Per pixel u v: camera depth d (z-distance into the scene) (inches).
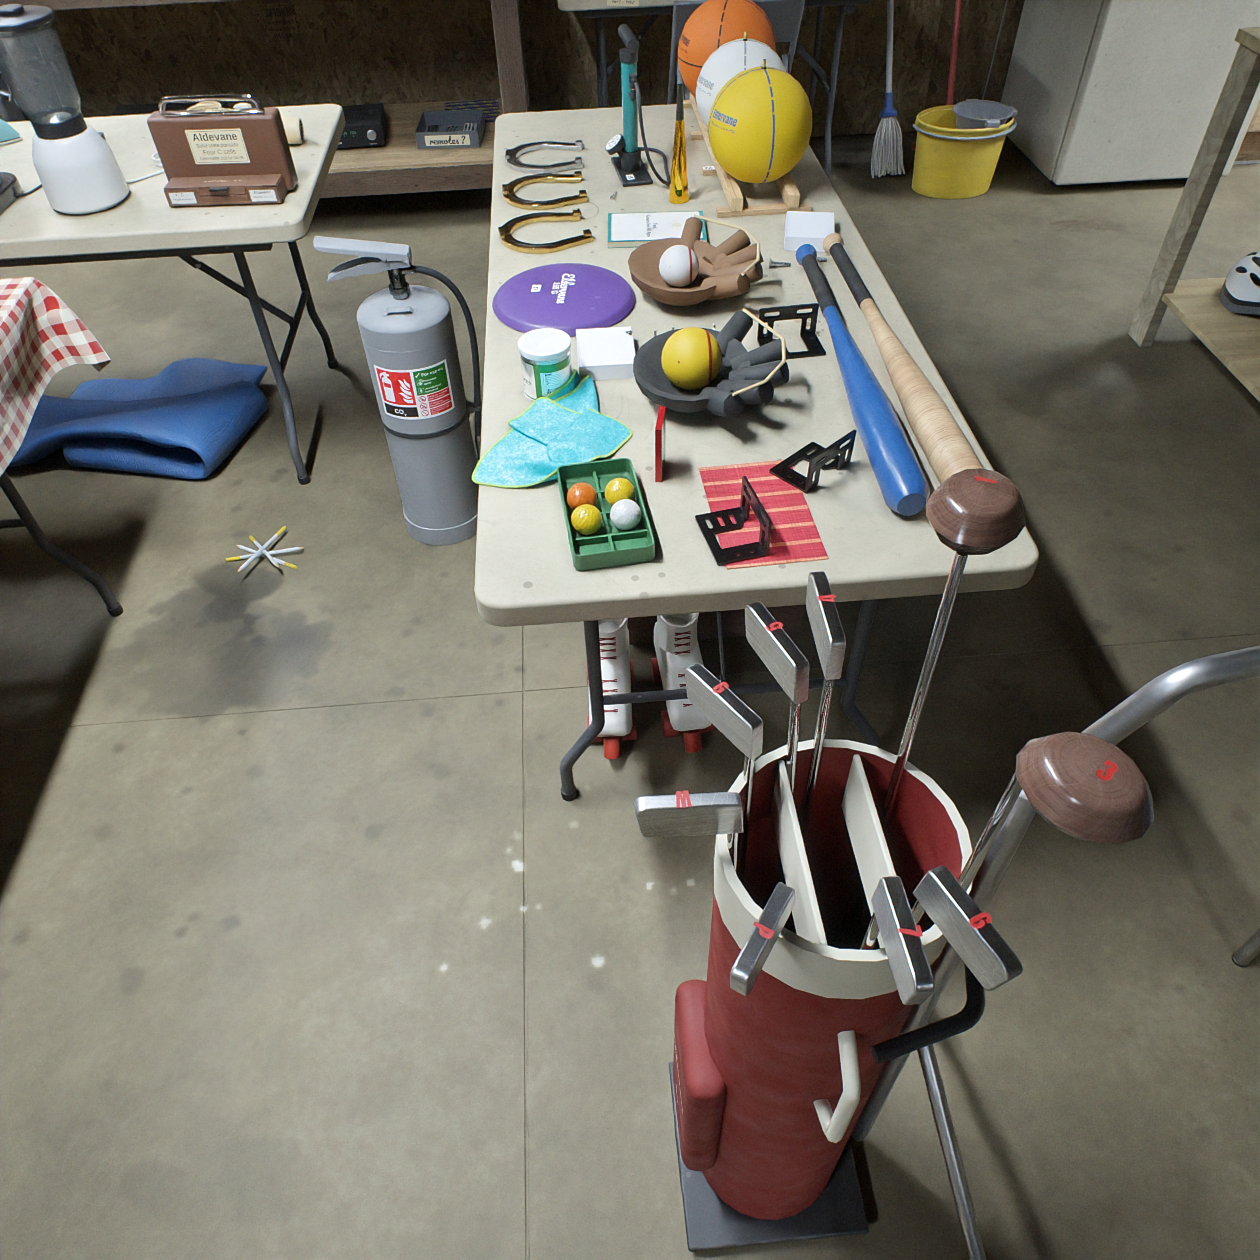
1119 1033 61.40
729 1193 52.17
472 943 66.70
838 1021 32.49
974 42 158.65
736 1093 41.31
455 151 142.03
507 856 71.37
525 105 136.07
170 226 80.61
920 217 145.27
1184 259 110.08
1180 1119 57.80
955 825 31.98
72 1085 60.74
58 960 66.55
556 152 89.82
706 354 57.46
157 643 87.40
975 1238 45.73
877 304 68.50
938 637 28.99
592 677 64.29
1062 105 144.53
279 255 141.64
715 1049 41.04
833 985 30.22
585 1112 58.93
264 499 101.61
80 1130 58.88
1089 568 91.24
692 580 49.23
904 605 88.43
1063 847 70.74
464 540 96.11
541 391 60.00
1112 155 145.50
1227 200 146.98
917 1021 43.05
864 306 65.36
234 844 72.63
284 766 77.54
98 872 71.25
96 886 70.45
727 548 50.51
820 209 79.74
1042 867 69.66
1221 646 84.00
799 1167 45.69
